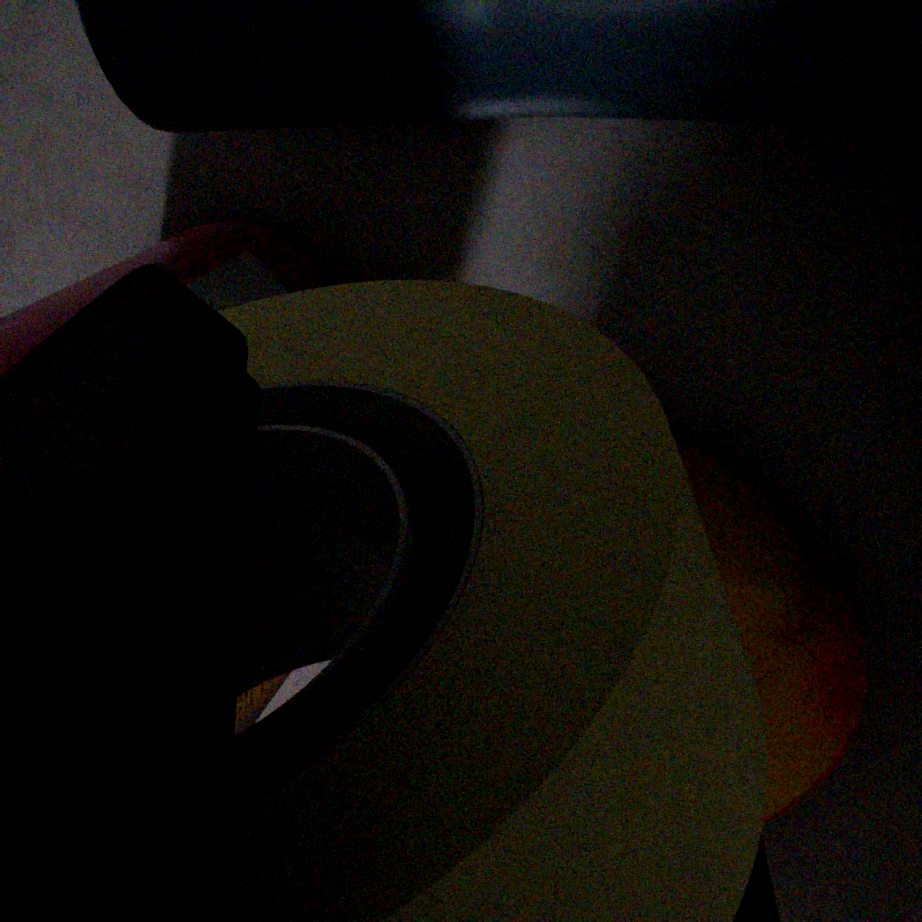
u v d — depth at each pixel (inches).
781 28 9.15
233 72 10.46
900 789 13.22
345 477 3.75
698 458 12.21
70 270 13.28
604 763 2.80
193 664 2.38
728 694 3.26
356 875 2.66
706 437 12.66
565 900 2.80
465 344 3.77
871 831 13.38
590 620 2.93
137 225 13.06
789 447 12.56
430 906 2.61
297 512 3.93
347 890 2.64
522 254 12.51
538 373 3.58
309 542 3.99
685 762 3.03
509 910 2.72
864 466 12.49
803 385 12.39
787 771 11.85
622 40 9.53
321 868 2.70
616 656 2.84
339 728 3.11
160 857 2.12
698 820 3.09
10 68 12.87
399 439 3.81
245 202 12.82
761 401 12.49
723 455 12.68
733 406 12.55
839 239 12.02
